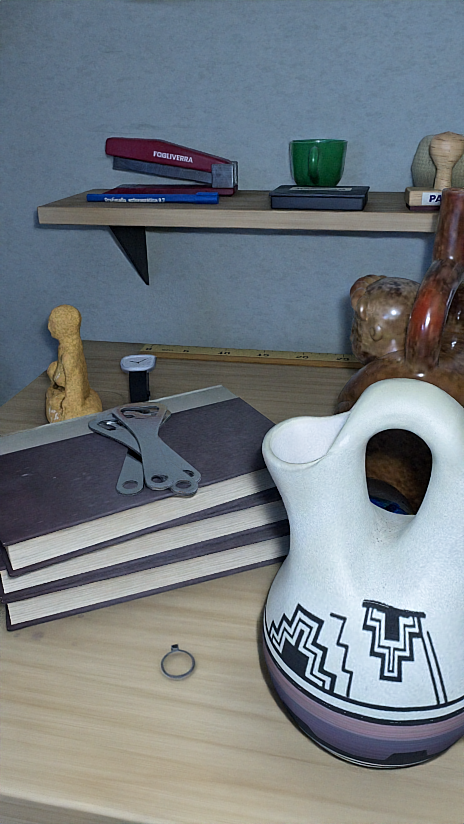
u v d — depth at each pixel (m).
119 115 0.758
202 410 0.509
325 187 0.648
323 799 0.301
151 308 0.856
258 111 0.726
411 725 0.273
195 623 0.404
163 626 0.402
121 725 0.339
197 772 0.315
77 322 0.624
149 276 0.837
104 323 0.879
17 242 0.853
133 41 0.721
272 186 0.758
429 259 0.758
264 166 0.750
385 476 0.480
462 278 0.444
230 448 0.453
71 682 0.364
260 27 0.690
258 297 0.820
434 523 0.271
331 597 0.281
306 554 0.290
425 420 0.258
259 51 0.700
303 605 0.288
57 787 0.309
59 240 0.840
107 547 0.411
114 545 0.412
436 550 0.271
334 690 0.277
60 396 0.642
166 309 0.852
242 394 0.717
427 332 0.430
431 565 0.272
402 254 0.762
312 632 0.283
